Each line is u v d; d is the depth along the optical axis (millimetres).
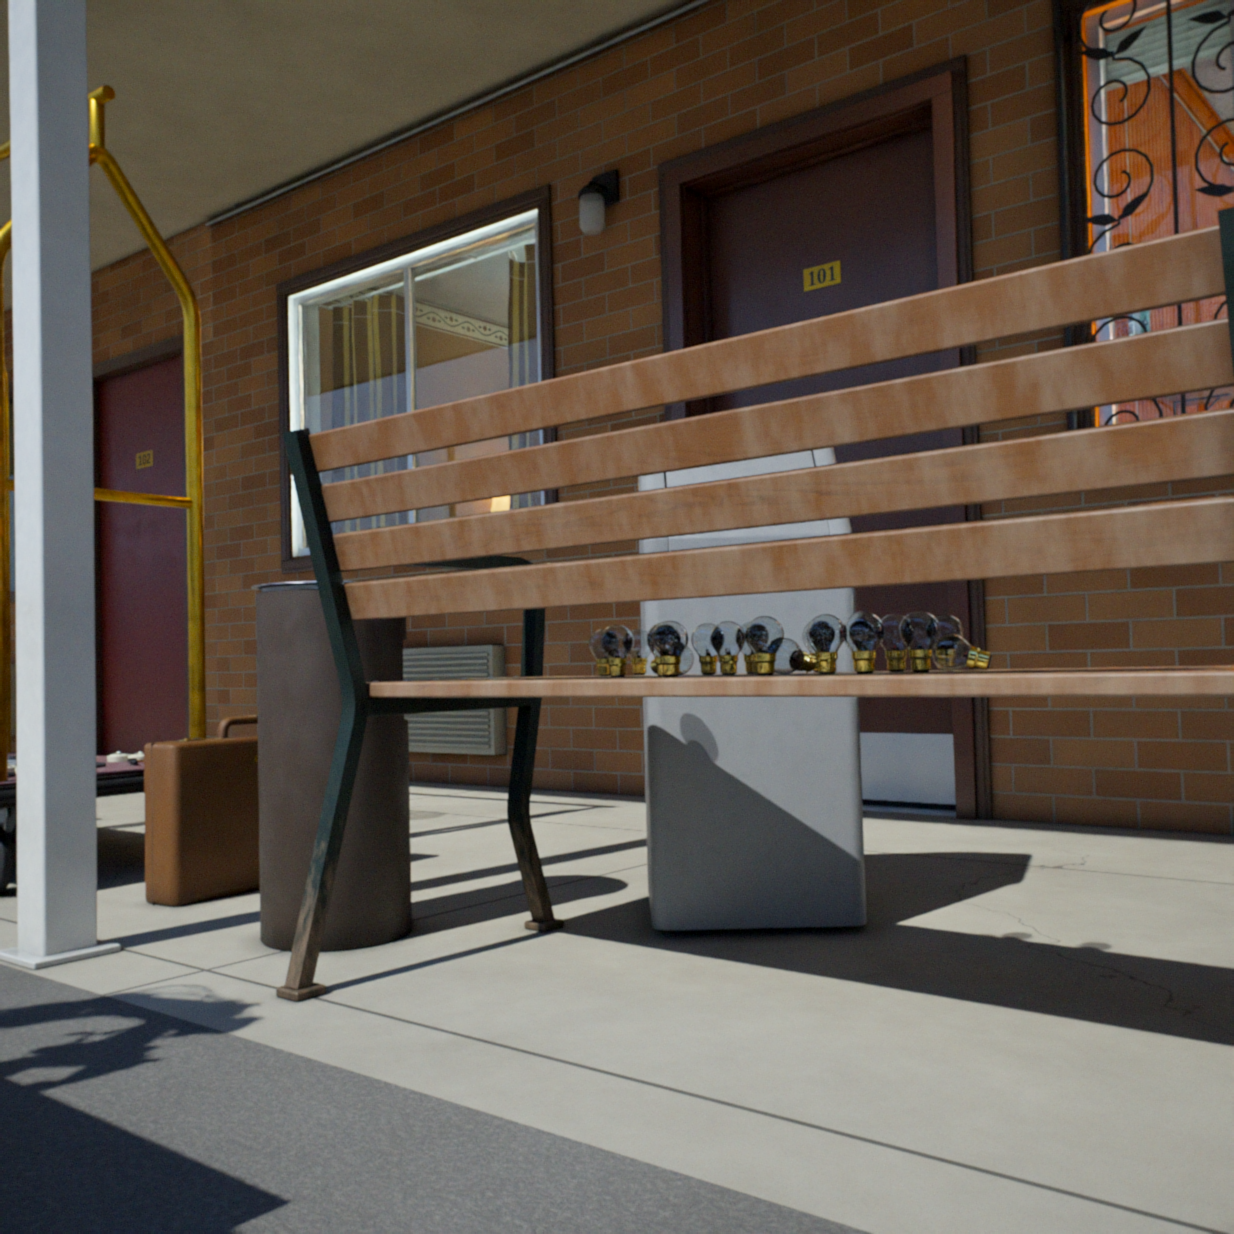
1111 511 1051
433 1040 1448
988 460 1105
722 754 1946
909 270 3540
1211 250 954
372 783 1950
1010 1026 1448
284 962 1854
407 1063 1367
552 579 1475
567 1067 1339
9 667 3379
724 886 1938
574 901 2267
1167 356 992
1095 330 3110
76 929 1928
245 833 2444
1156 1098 1208
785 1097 1231
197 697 2797
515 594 1521
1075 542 1076
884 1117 1172
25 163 1954
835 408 1186
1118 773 3036
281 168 5136
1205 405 2873
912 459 1150
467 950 1900
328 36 4081
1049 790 3145
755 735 1947
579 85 4219
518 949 1897
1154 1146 1092
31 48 1943
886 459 1167
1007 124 3240
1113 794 3043
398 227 4828
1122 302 1003
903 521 3541
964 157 3301
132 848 3116
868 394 1161
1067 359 1041
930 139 3504
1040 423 3171
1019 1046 1374
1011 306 1058
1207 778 2905
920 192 3521
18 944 1938
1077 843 2809
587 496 4173
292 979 1652
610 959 1818
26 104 1953
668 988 1650
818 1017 1501
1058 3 3104
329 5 3893
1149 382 1006
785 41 3686
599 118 4159
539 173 4337
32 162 1938
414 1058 1383
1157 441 1013
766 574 1283
